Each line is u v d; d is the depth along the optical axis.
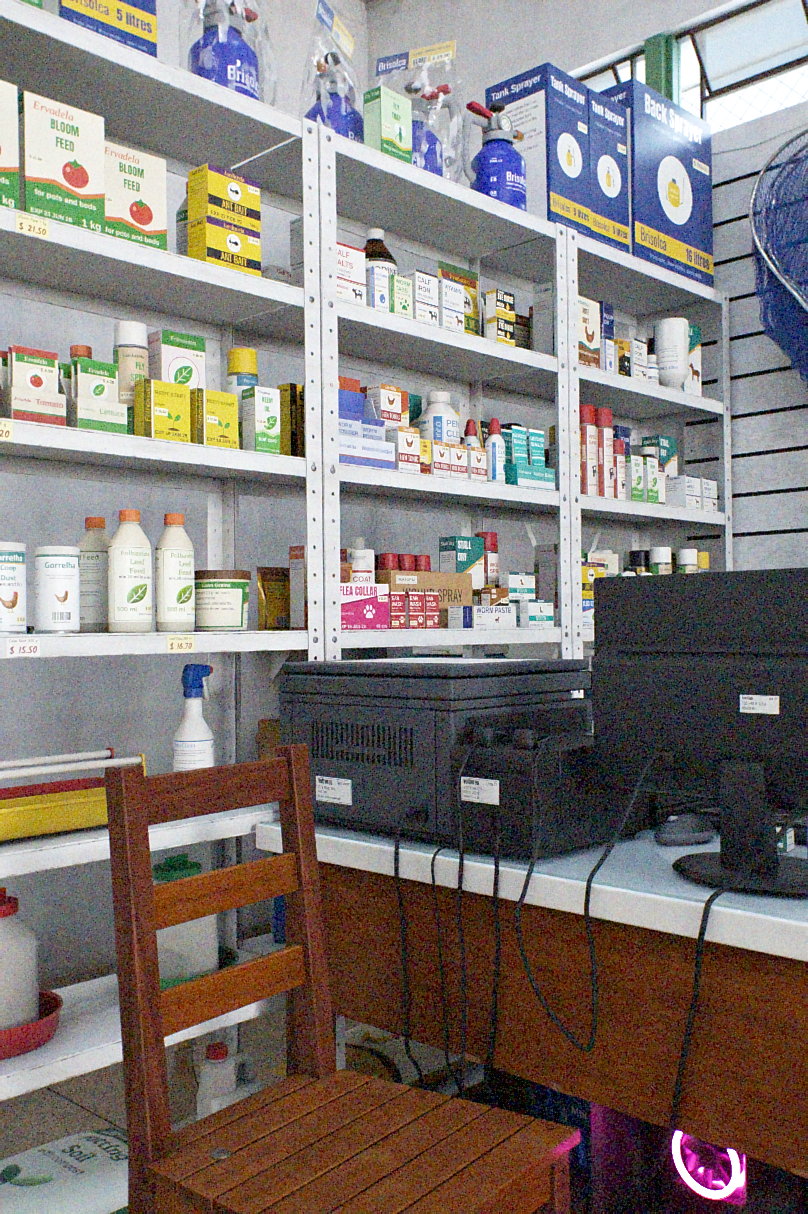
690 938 1.358
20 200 1.698
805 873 1.396
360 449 2.152
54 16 1.699
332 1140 1.409
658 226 2.950
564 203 2.665
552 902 1.477
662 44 3.370
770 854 1.406
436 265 3.987
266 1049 2.929
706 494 3.091
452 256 2.772
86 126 1.757
